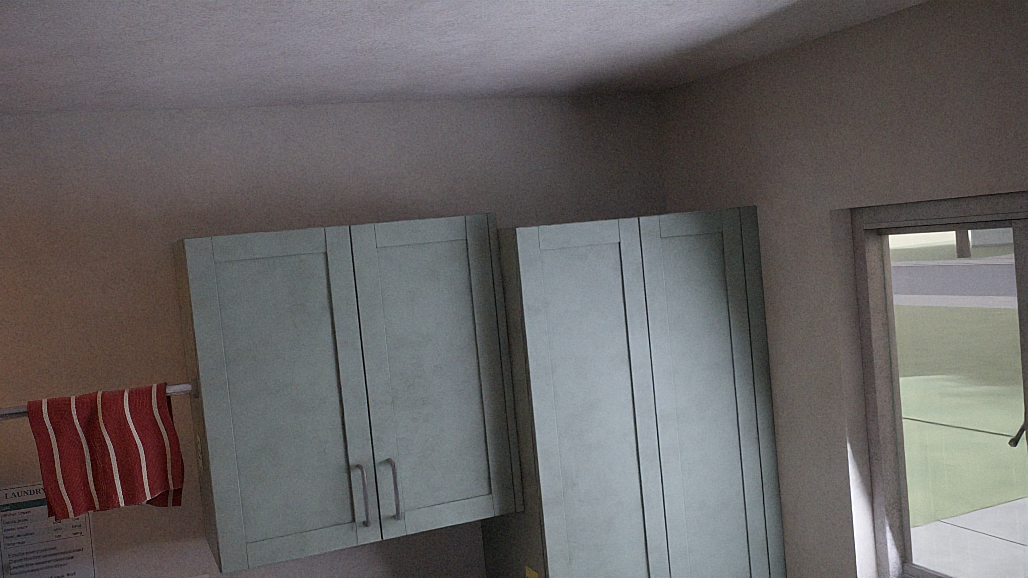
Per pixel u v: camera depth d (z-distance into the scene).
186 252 2.028
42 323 2.221
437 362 2.253
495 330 2.302
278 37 1.696
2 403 2.191
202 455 2.174
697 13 1.826
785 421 2.463
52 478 1.975
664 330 2.368
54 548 2.235
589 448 2.298
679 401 2.394
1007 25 1.756
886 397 2.255
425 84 2.319
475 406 2.291
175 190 2.330
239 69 1.937
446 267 2.258
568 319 2.272
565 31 1.873
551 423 2.252
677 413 2.392
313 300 2.138
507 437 2.317
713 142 2.615
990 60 1.796
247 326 2.084
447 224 2.251
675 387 2.389
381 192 2.528
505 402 2.316
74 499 1.988
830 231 2.236
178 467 2.066
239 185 2.387
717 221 2.424
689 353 2.404
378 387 2.192
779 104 2.351
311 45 1.784
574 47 2.041
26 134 2.203
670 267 2.379
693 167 2.714
